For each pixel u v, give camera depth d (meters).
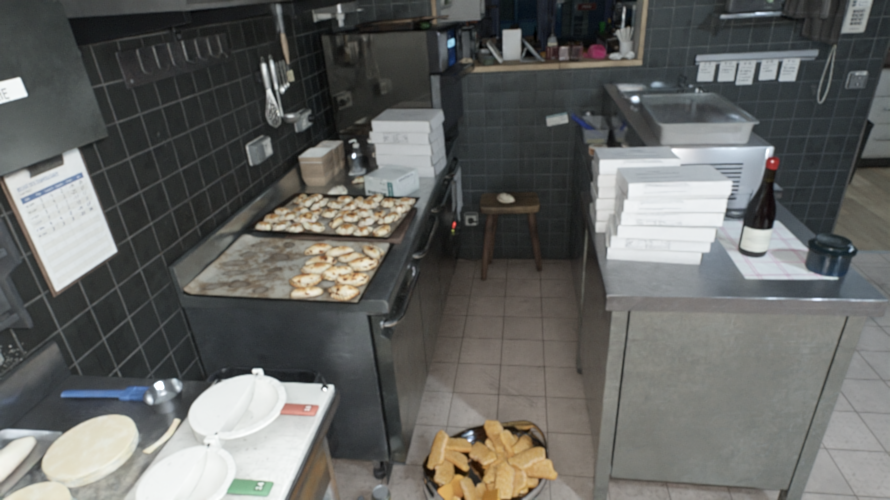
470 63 2.921
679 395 1.610
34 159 0.815
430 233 2.256
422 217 2.157
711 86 2.922
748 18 2.750
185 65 1.732
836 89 2.845
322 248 1.888
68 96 0.874
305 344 1.731
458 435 2.166
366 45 2.603
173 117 1.681
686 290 1.450
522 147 3.223
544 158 3.236
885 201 4.043
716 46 2.829
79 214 1.319
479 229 3.515
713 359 1.535
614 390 1.628
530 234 3.296
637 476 1.788
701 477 1.750
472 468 2.056
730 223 1.806
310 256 1.886
